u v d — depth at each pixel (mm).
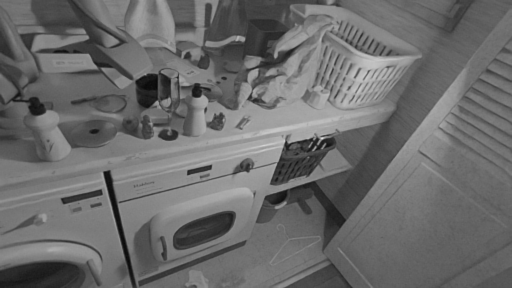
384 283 1370
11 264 772
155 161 859
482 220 946
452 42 1083
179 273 1447
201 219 1094
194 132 870
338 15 1437
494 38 794
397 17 1248
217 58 1317
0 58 846
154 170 841
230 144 941
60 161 724
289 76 1126
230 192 1106
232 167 1011
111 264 1090
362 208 1351
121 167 789
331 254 1634
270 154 1068
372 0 1336
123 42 633
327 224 1858
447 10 1034
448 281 1098
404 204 1168
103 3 588
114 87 998
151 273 1299
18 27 999
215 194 1084
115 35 606
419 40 1187
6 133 736
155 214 999
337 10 1425
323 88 1224
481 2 982
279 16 1485
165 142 849
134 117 842
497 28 784
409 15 1202
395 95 1330
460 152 943
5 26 797
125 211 912
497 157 873
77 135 767
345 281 1596
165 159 873
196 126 860
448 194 1014
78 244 929
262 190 1245
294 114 1100
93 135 776
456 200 997
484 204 934
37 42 997
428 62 1173
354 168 1643
